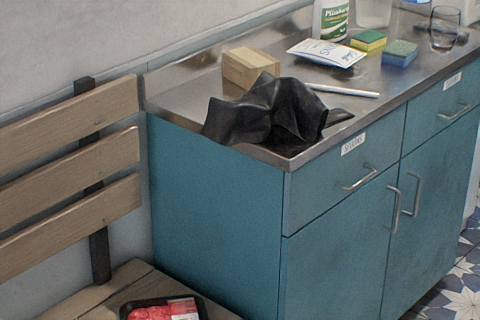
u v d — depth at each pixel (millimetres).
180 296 1903
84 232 1858
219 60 2051
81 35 1720
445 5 2354
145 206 2073
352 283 2121
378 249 2167
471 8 2333
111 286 1998
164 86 1934
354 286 2137
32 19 1610
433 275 2552
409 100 1994
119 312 1857
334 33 2183
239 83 1961
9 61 1605
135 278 2024
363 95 1922
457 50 2166
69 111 1694
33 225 1749
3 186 1650
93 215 1861
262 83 1881
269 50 2153
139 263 2075
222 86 1968
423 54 2140
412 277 2423
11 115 1650
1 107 1631
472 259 2847
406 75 2028
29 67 1648
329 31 2171
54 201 1754
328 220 1899
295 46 2124
